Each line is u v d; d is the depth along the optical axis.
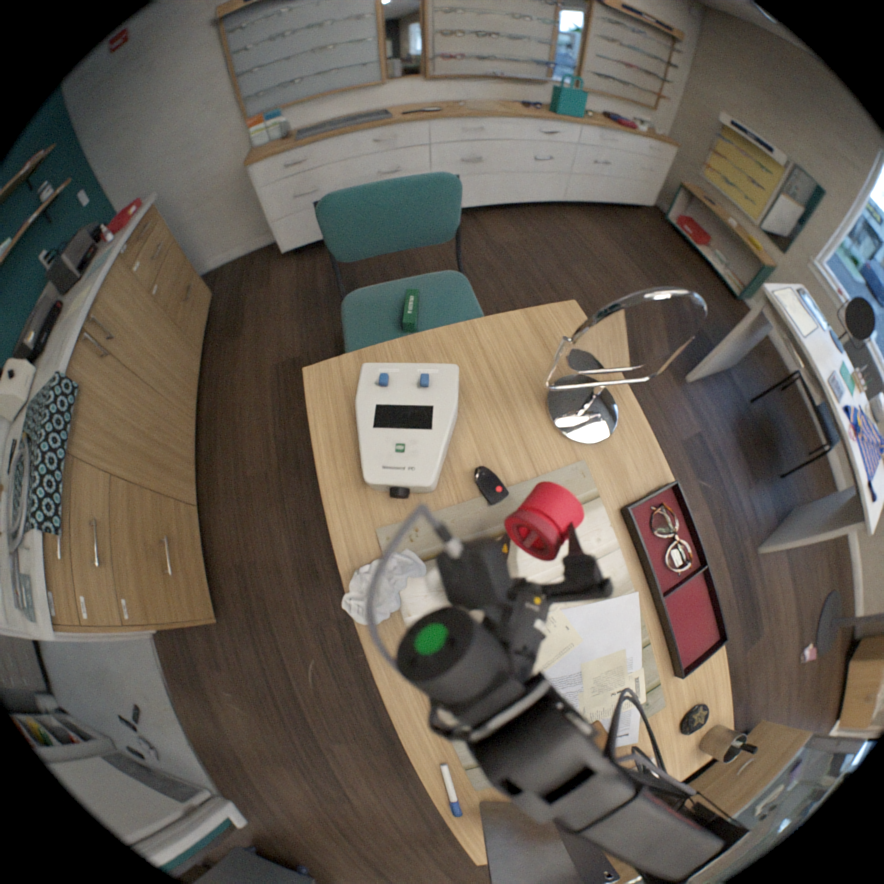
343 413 0.557
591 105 1.420
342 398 0.568
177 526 0.938
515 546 0.473
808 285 1.140
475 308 1.032
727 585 1.068
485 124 1.294
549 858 0.135
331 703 0.926
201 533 1.162
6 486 0.282
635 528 0.457
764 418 1.399
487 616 0.232
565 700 0.154
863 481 0.481
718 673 0.362
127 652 0.857
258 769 0.729
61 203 0.428
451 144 1.386
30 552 0.241
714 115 1.057
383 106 1.273
